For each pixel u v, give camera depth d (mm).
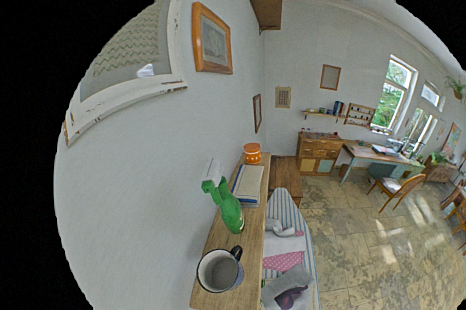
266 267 577
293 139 2294
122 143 94
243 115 656
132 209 114
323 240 1516
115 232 83
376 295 939
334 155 2115
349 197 2078
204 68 211
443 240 1184
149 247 134
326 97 1713
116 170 90
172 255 182
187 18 94
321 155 2128
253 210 391
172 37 92
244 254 290
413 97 1372
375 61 1154
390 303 817
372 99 1620
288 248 614
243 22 365
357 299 954
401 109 1707
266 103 1829
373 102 1653
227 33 257
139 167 126
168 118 168
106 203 75
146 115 122
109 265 60
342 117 1751
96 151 58
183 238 221
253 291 228
